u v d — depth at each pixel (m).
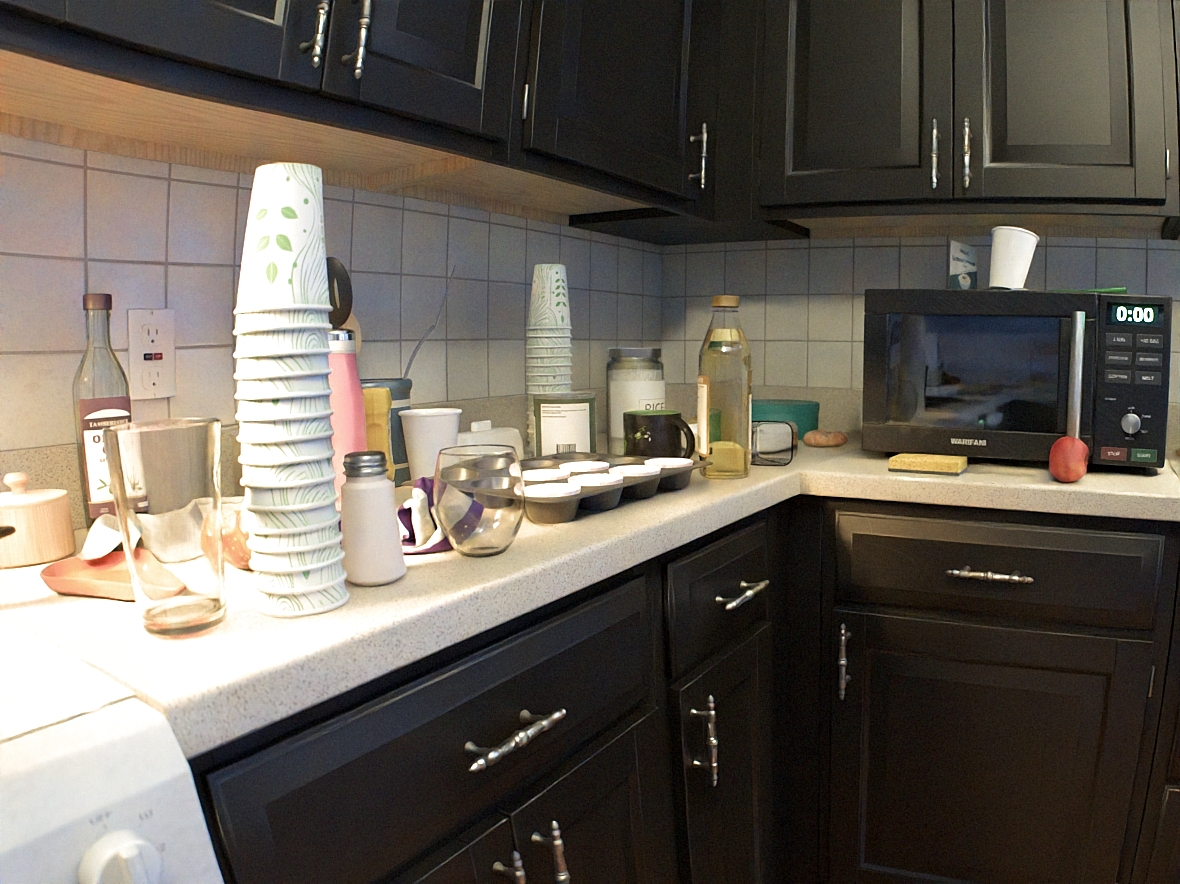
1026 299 1.310
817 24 1.498
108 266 0.729
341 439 0.841
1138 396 1.273
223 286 0.897
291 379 0.501
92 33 0.477
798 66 1.528
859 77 1.488
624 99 1.262
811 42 1.507
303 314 0.502
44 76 0.533
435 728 0.587
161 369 0.812
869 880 1.377
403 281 1.230
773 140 1.558
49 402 0.677
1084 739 1.225
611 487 0.921
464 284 1.372
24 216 0.634
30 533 0.556
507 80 0.987
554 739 0.741
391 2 0.772
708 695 1.059
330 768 0.482
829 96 1.512
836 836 1.384
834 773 1.367
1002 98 1.413
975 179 1.447
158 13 0.516
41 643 0.401
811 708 1.388
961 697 1.278
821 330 1.919
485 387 1.452
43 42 0.453
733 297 1.171
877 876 1.370
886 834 1.355
